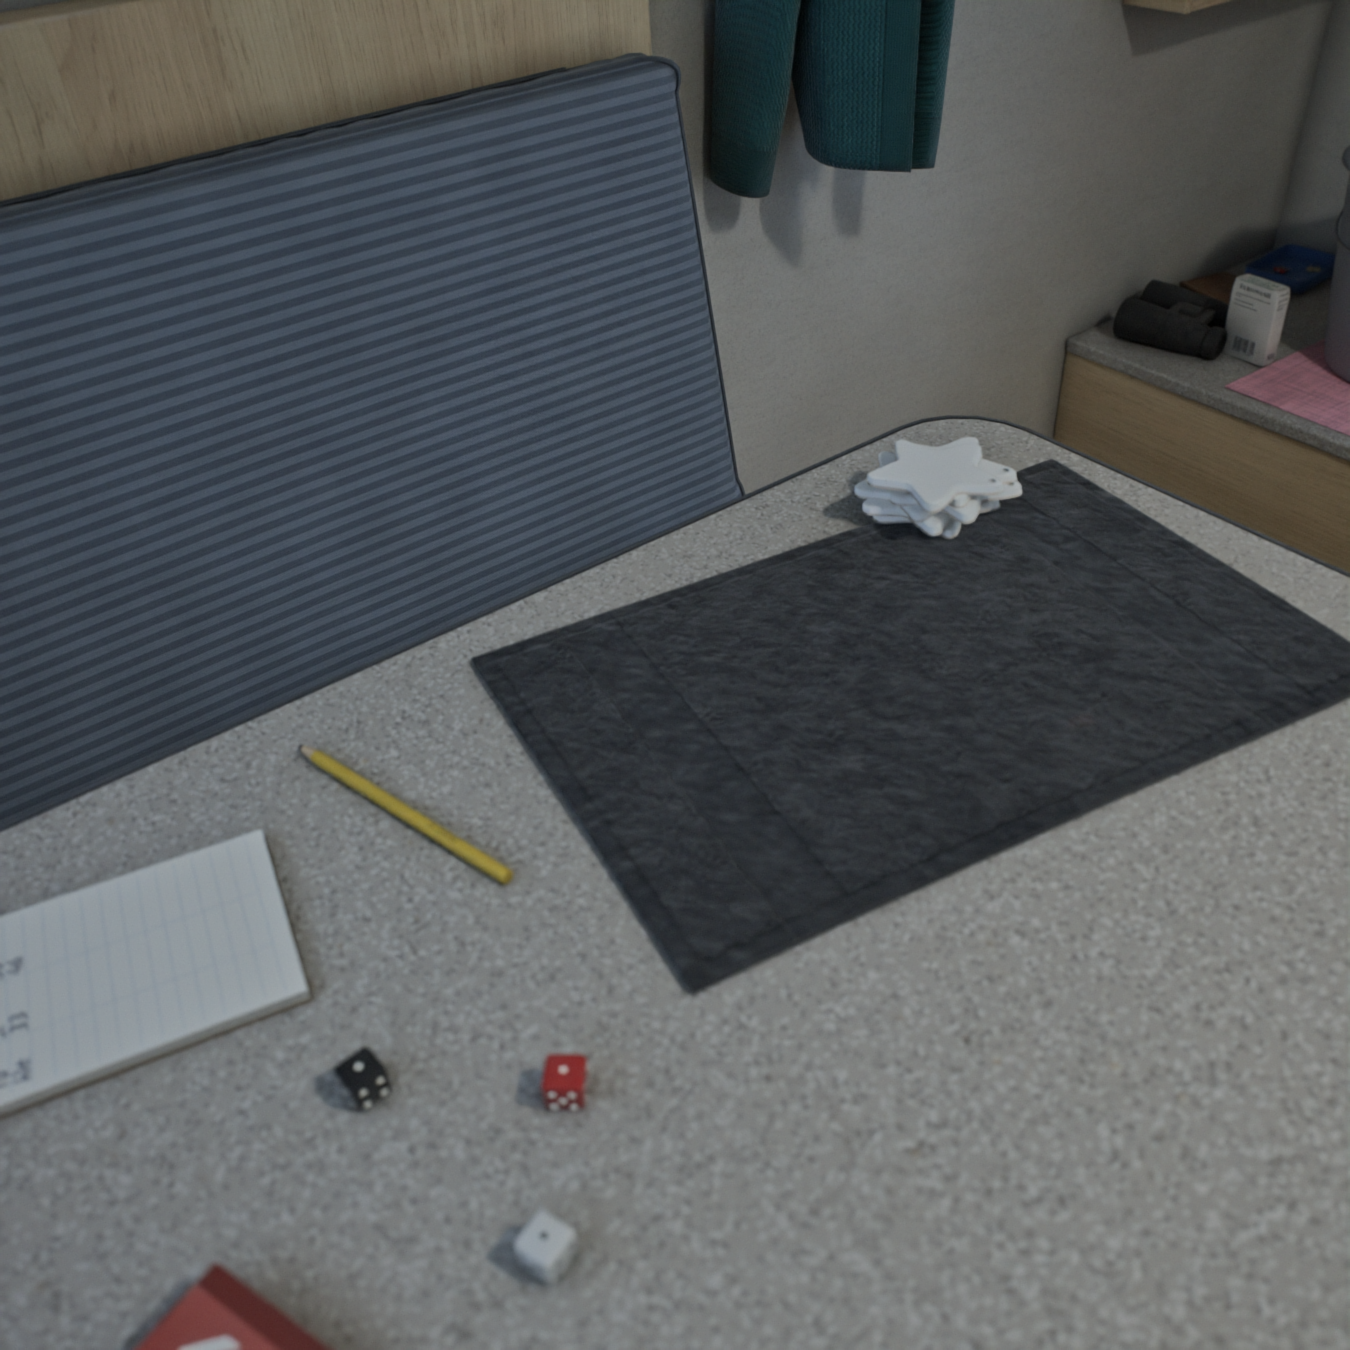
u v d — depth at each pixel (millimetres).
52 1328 425
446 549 1089
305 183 924
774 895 552
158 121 927
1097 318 1841
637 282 1111
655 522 1206
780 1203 446
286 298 943
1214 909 538
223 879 573
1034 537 759
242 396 950
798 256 1435
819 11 1158
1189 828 575
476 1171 462
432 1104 484
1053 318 1778
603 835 585
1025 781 598
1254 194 1934
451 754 641
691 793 604
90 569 925
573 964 533
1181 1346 402
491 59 1056
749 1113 474
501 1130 474
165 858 594
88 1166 472
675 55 1218
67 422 884
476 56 1047
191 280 899
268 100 966
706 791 604
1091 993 508
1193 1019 496
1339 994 502
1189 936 528
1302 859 557
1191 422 1709
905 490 755
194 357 919
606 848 579
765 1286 424
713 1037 501
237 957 537
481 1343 414
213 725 1016
